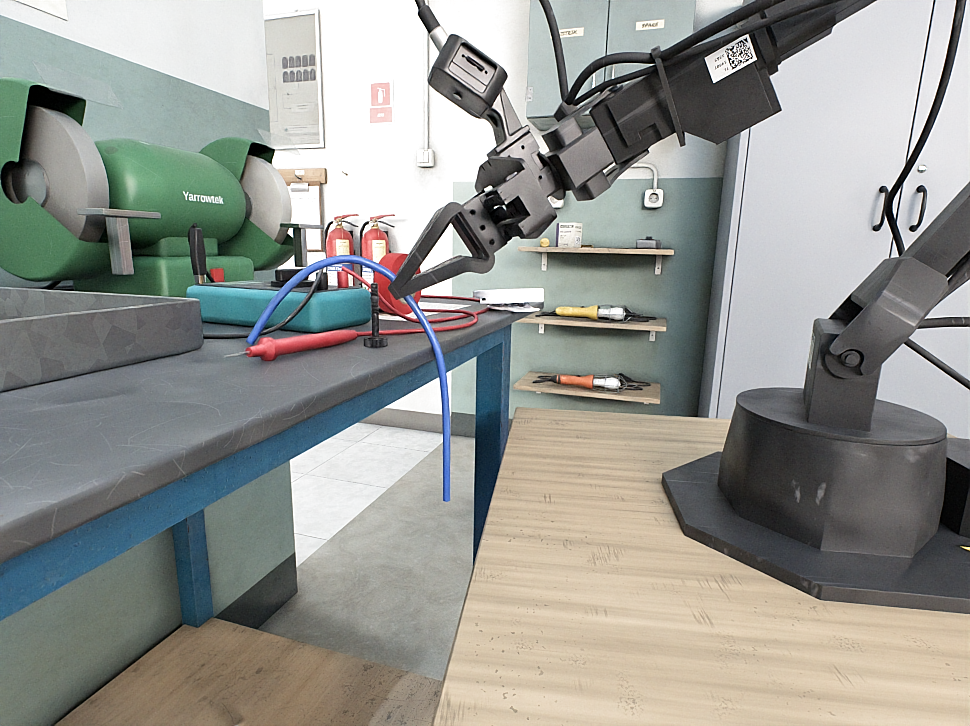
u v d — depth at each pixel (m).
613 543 0.353
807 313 1.703
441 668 1.195
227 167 0.770
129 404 0.247
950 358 1.610
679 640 0.266
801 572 0.310
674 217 2.177
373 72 2.443
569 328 2.396
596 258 2.302
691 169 2.125
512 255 2.411
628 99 0.381
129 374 0.302
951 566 0.319
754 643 0.265
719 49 0.351
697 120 0.377
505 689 0.234
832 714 0.225
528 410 0.638
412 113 2.424
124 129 0.885
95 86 0.835
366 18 2.404
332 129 2.558
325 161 2.601
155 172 0.599
